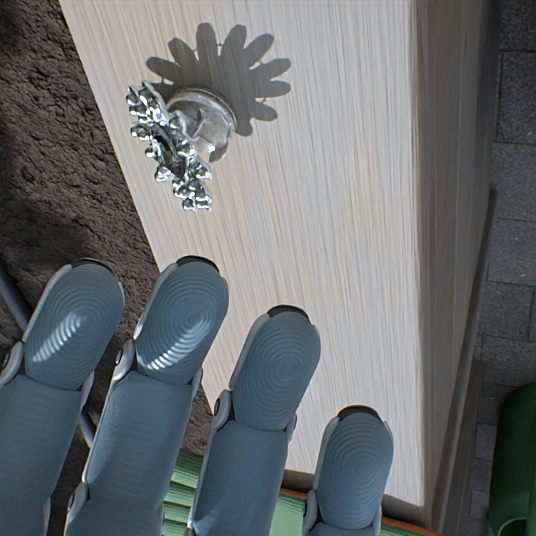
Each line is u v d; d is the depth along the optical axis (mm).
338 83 245
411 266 296
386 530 439
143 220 323
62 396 146
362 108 249
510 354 1637
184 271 149
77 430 664
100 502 153
